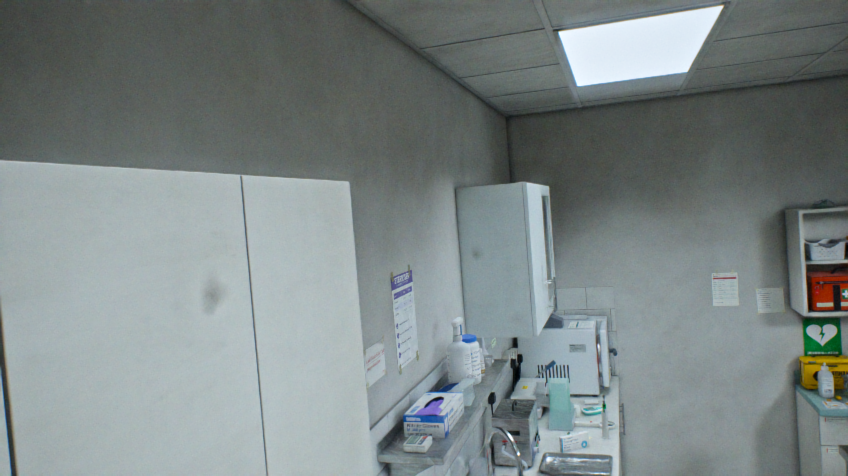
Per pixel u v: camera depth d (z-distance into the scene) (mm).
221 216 661
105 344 503
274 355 743
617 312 4108
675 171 3954
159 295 565
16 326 431
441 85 2686
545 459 2858
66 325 469
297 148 1428
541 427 3287
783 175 3774
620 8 2033
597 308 4145
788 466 3853
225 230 666
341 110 1674
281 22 1395
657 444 4078
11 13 762
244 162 1220
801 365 3726
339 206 943
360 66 1822
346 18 1747
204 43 1123
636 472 4128
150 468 541
